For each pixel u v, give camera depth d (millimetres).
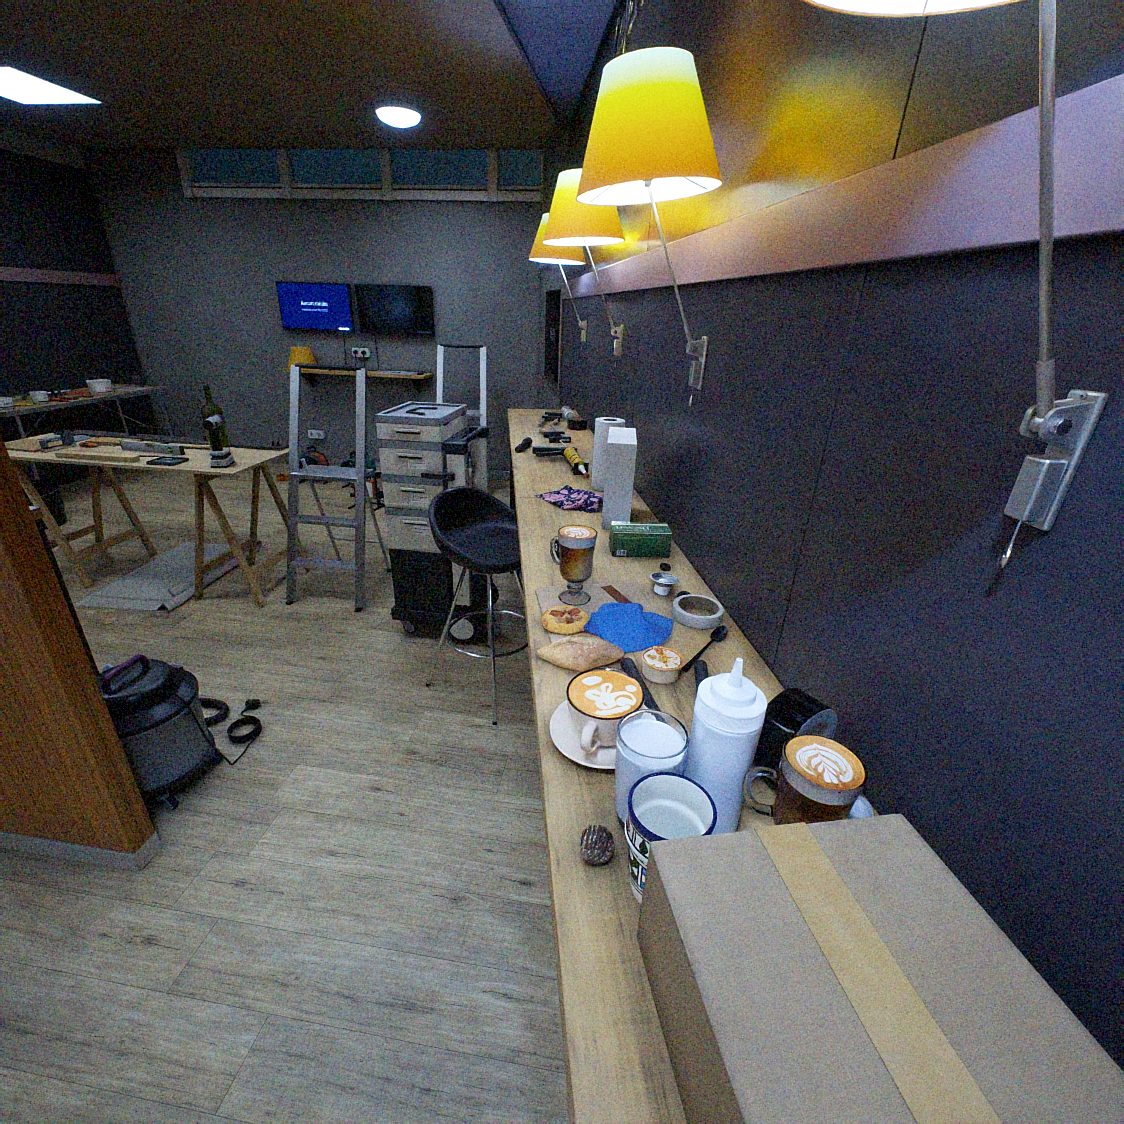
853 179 671
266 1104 1202
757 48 951
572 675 892
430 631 2964
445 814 1902
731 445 1076
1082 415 415
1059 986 451
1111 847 411
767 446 931
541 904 1626
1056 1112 316
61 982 1401
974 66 521
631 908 547
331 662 2680
